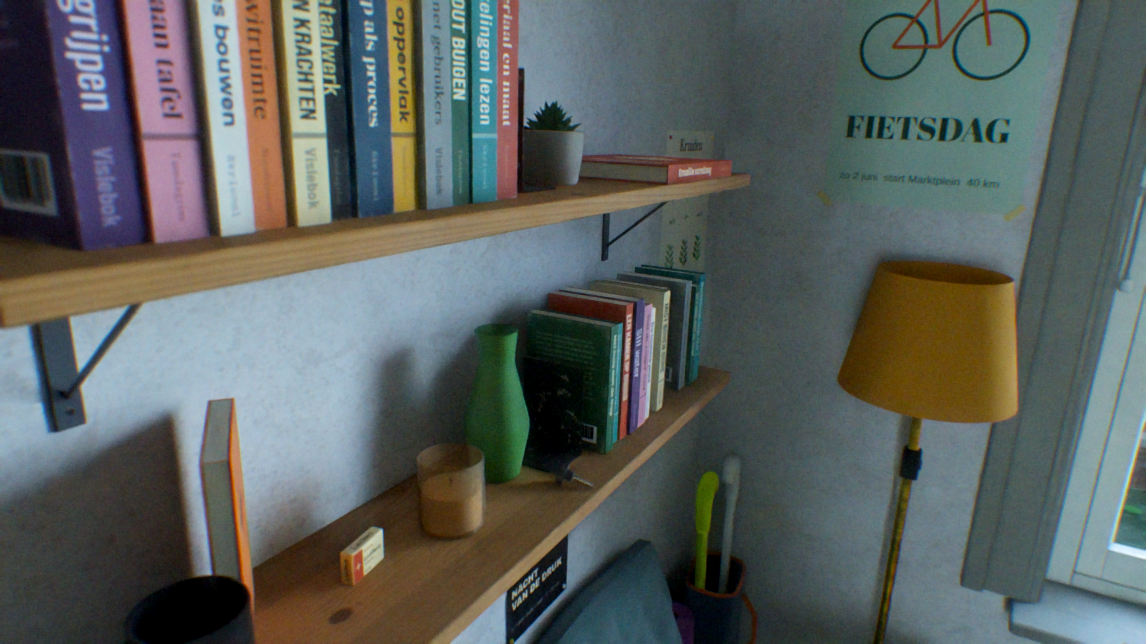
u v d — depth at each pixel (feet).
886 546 6.156
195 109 1.378
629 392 3.516
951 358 4.445
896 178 5.483
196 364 2.126
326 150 1.645
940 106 5.237
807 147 5.754
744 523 6.774
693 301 4.140
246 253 1.362
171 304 2.029
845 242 5.772
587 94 3.897
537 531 2.701
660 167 3.198
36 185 1.279
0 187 1.344
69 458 1.855
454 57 2.013
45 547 1.839
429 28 1.892
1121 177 4.764
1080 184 4.889
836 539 6.363
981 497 5.589
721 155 6.032
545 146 2.854
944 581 5.981
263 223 1.546
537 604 4.352
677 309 4.088
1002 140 5.096
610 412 3.325
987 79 5.060
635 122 4.477
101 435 1.917
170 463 2.104
